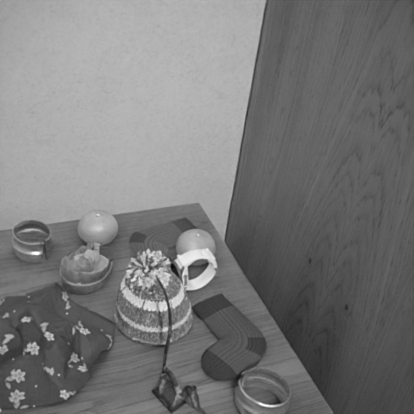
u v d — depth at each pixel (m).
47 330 0.676
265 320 0.811
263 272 0.982
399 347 0.671
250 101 0.939
